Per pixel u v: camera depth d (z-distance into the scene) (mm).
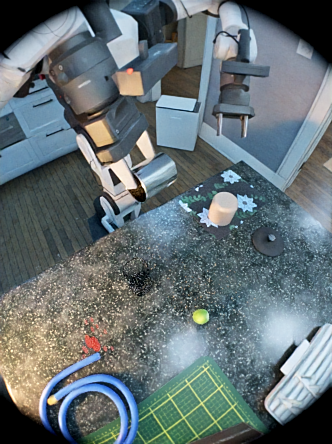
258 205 699
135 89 202
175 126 2084
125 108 300
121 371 442
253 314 509
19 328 486
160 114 2016
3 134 1639
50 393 409
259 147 1838
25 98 1559
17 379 419
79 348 467
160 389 420
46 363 445
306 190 1971
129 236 637
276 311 511
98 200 1443
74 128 815
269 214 681
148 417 389
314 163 2206
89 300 531
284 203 708
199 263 587
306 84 1219
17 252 1607
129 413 393
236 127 1944
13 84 225
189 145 2227
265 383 421
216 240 628
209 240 628
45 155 2031
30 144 1857
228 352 462
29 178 2079
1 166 1825
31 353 455
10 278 1484
